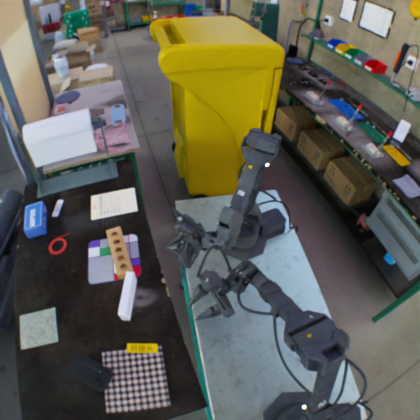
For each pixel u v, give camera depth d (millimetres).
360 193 2081
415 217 1205
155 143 2836
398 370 1469
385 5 1528
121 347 827
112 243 1044
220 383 749
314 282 979
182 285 1764
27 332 814
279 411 689
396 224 1391
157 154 2718
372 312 1746
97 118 1112
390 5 1489
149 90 3659
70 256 1029
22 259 1000
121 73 4089
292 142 2669
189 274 982
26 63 1360
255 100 1578
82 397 709
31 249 1034
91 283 962
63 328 845
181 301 1773
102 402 708
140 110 3281
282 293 628
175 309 1735
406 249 1325
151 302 936
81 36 4507
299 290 957
